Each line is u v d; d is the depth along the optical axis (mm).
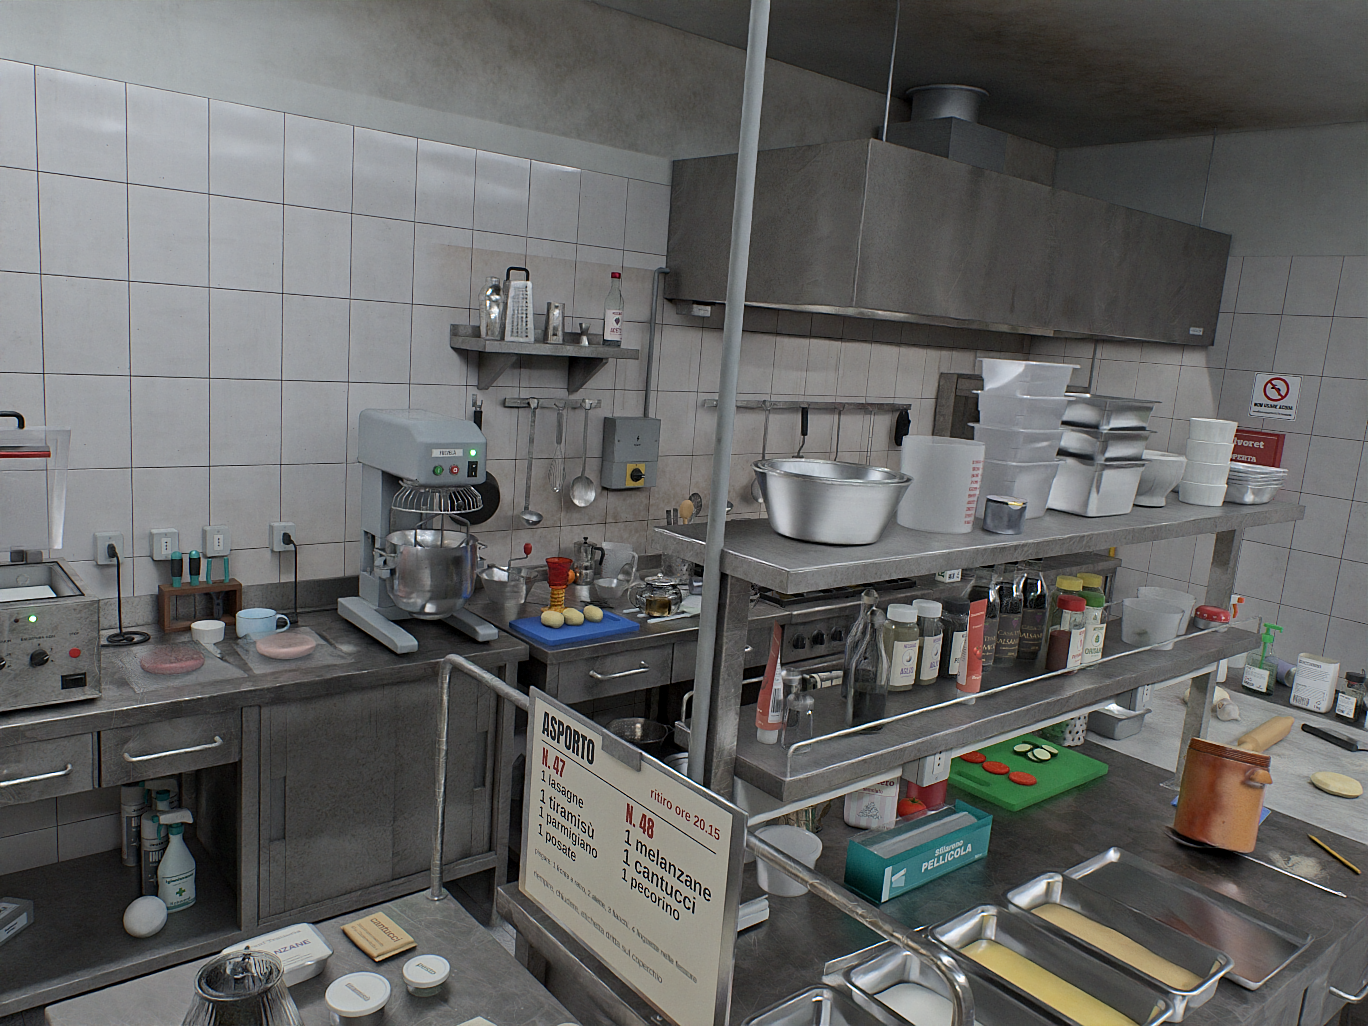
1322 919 1847
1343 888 1965
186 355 2905
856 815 2047
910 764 1580
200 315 2909
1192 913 1828
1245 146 4649
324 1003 1510
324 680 2650
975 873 1913
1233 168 4693
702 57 3832
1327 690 2961
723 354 1250
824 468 1493
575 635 3102
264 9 2868
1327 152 4400
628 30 3612
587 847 1404
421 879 2976
